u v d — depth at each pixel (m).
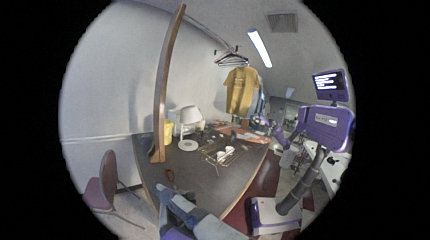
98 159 0.525
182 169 0.522
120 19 0.356
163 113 0.486
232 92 1.245
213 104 1.669
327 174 0.365
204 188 0.405
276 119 6.089
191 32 0.980
